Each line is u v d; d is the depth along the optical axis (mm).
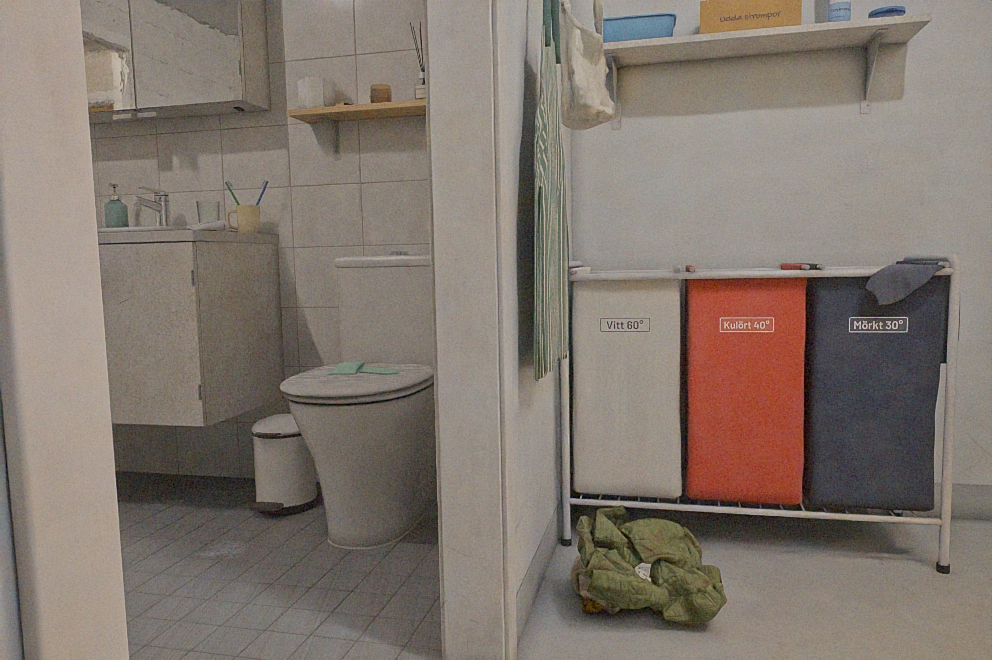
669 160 2190
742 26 1936
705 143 2161
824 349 1783
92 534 373
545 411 1798
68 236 358
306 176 2464
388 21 2342
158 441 2712
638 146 2207
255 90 2374
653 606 1488
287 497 2238
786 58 2086
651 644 1455
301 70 2430
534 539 1658
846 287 1756
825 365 1786
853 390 1779
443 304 1309
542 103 1456
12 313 329
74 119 361
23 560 340
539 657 1417
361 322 2279
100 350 378
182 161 2569
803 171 2105
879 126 2047
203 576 1814
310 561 1891
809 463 1849
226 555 1942
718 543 1957
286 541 2036
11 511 340
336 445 1865
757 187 2139
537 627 1532
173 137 2568
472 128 1264
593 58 1713
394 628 1535
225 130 2518
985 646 1421
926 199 2038
